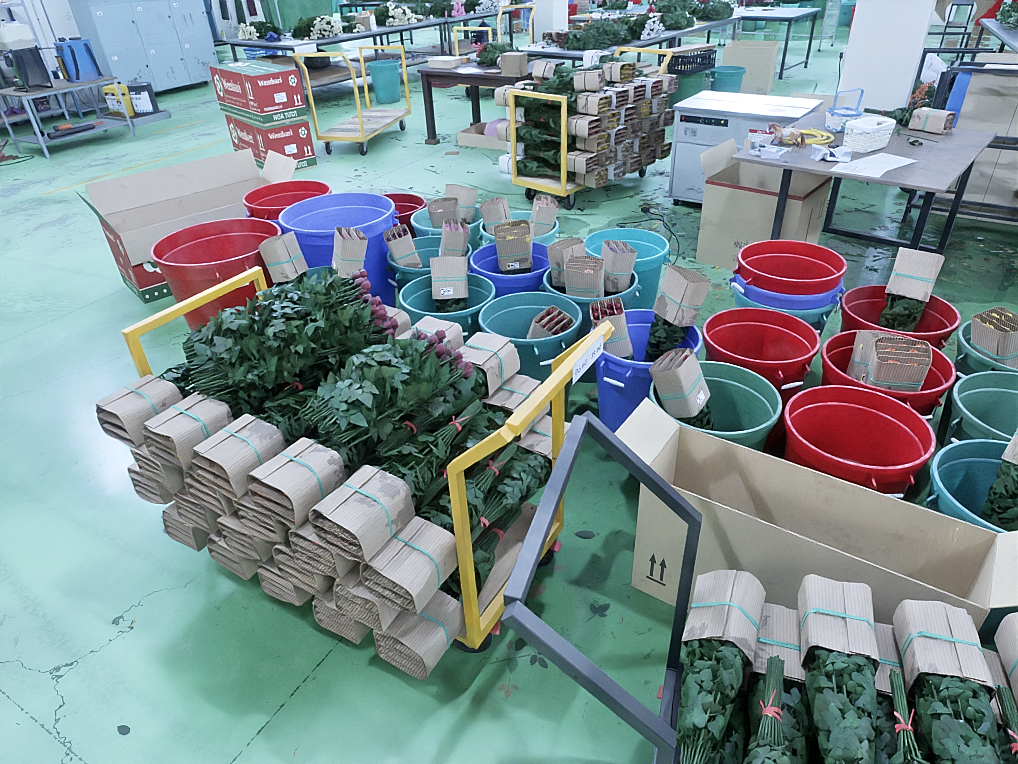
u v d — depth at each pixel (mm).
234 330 2081
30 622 2234
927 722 1328
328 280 2220
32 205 5991
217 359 2038
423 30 16134
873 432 2335
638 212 5218
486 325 2943
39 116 8754
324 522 1612
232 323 2019
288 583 1945
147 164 6988
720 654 1481
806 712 1453
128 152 7441
